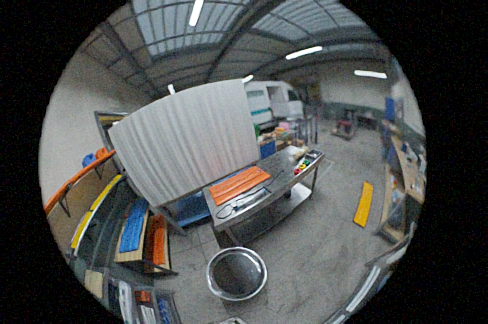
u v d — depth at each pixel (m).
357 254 0.416
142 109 0.719
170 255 1.147
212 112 1.018
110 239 0.559
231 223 0.750
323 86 4.378
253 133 1.295
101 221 0.565
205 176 1.232
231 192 1.015
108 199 0.857
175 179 1.095
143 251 0.996
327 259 0.630
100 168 0.859
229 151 1.250
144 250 1.032
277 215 1.272
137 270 0.591
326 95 4.553
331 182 1.573
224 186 1.129
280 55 3.378
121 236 0.722
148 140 0.847
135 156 0.831
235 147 1.259
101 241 0.405
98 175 0.782
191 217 1.546
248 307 0.447
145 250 1.020
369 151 1.660
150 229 1.384
